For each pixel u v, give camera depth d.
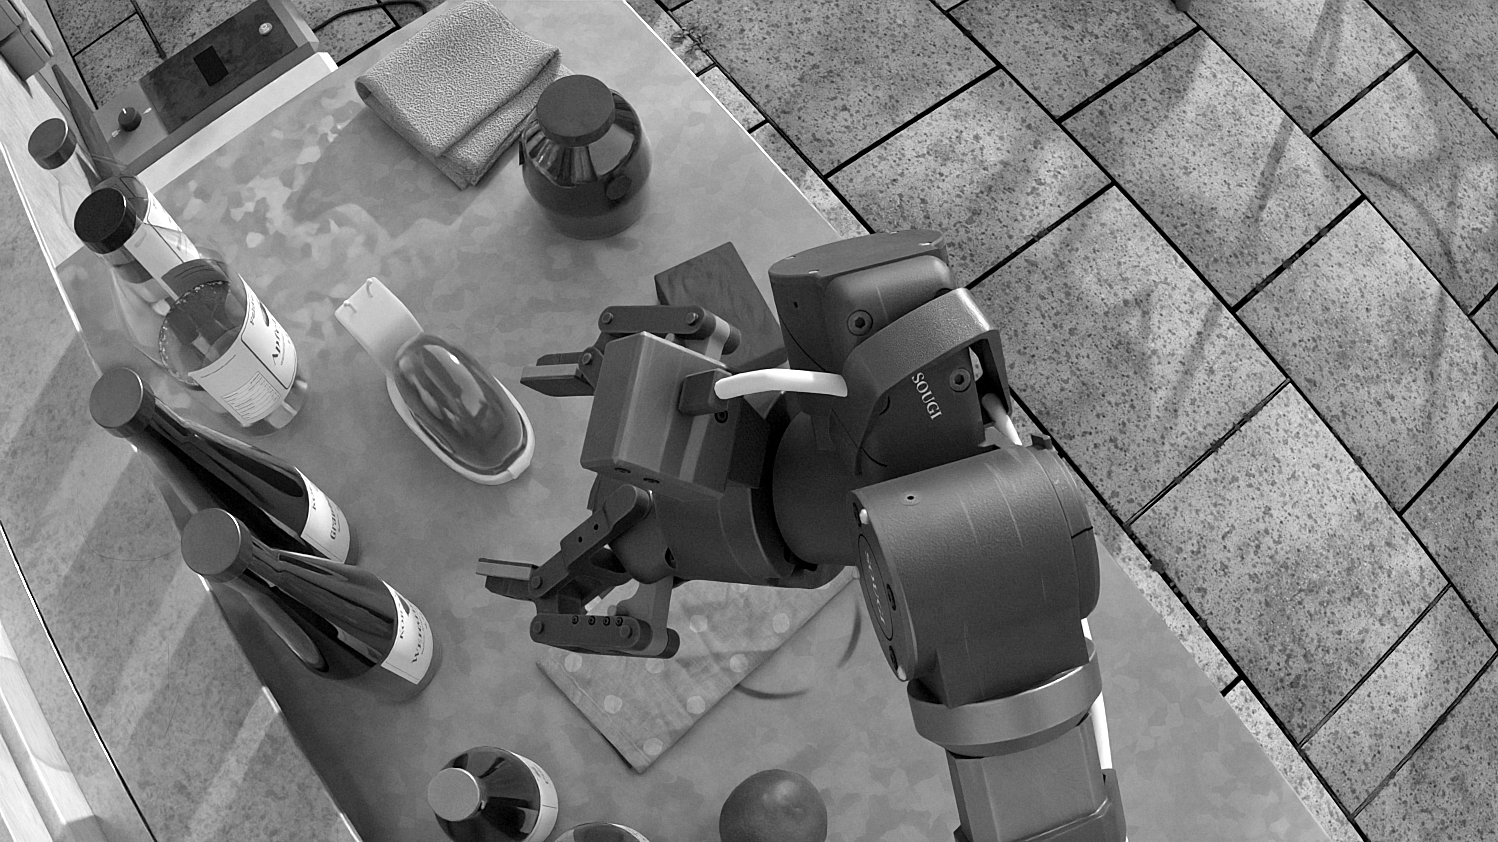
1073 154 1.966
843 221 1.927
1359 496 1.757
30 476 0.845
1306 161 1.962
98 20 2.133
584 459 0.375
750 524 0.408
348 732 0.831
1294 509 1.753
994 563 0.309
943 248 0.377
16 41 1.369
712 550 0.426
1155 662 0.836
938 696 0.326
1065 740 0.326
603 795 0.815
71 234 1.232
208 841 0.754
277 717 0.783
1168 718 0.822
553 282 0.945
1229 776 0.806
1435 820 1.579
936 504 0.317
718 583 0.854
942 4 2.077
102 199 0.650
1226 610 1.705
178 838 0.754
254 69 1.563
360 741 0.829
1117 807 0.337
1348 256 1.898
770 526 0.414
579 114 0.851
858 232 1.920
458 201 0.972
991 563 0.309
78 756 0.772
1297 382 1.822
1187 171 1.955
